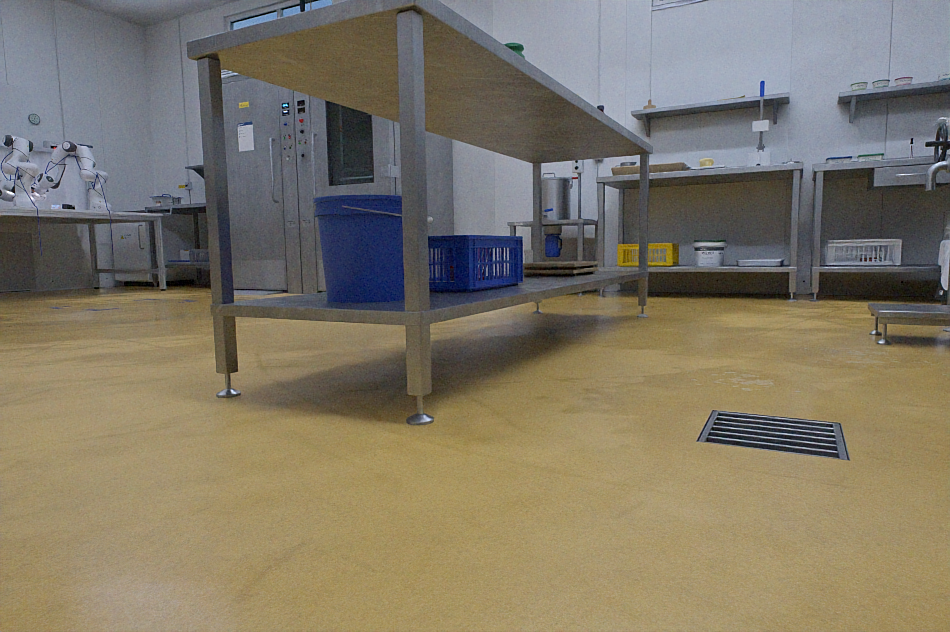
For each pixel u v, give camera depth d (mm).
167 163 7640
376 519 839
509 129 2433
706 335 2514
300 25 1315
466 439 1186
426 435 1216
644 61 4895
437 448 1135
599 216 4496
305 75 1645
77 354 2287
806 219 4482
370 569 707
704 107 4541
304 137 5228
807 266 4510
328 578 689
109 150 7259
